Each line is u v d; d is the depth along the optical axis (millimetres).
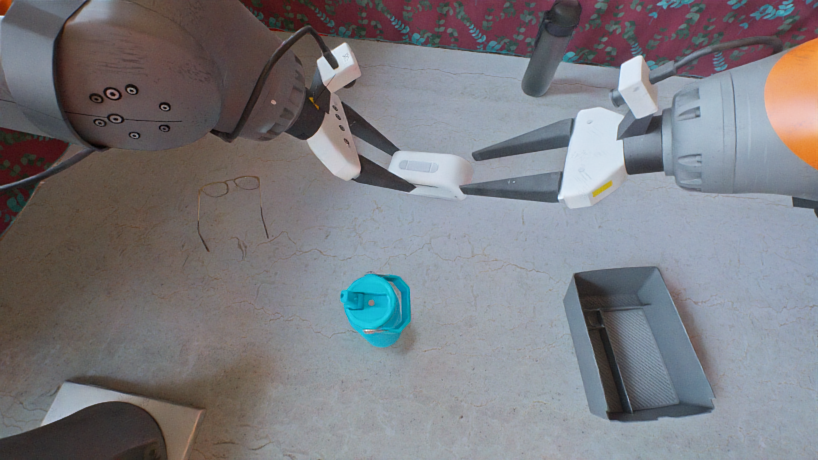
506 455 536
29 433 417
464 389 579
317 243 699
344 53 312
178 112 211
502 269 676
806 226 722
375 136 467
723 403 568
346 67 305
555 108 872
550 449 539
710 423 555
